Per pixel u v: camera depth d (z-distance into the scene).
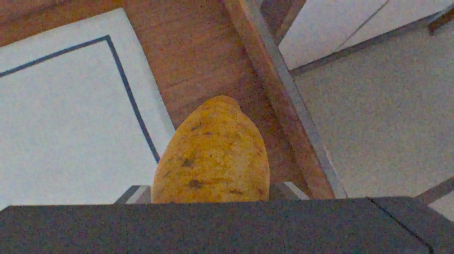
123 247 0.052
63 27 0.296
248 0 0.270
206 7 0.315
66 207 0.068
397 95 1.290
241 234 0.057
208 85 0.303
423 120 1.286
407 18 1.115
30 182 0.273
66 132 0.282
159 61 0.302
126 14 0.305
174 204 0.070
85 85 0.290
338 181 0.254
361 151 1.238
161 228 0.059
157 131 0.291
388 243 0.053
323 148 0.257
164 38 0.305
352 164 1.226
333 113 1.249
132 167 0.284
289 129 0.282
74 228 0.059
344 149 1.232
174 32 0.307
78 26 0.298
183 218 0.063
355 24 0.904
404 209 0.066
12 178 0.272
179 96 0.298
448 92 1.318
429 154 1.266
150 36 0.304
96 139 0.284
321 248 0.052
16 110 0.281
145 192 0.124
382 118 1.268
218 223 0.061
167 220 0.062
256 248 0.052
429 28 1.340
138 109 0.292
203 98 0.301
